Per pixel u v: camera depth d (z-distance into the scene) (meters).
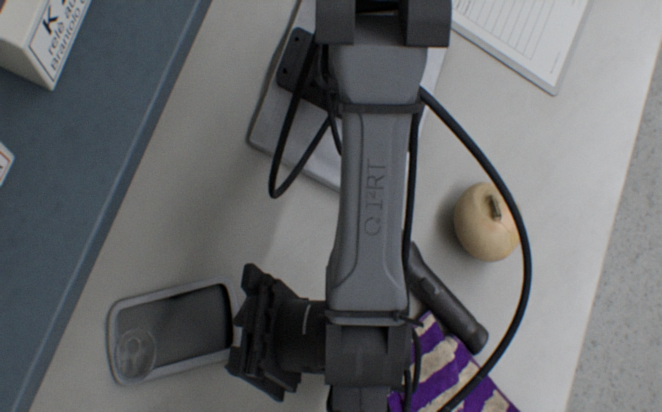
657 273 1.742
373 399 0.578
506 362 0.804
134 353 0.796
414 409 0.750
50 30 0.375
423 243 0.836
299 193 0.847
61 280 0.371
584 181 0.860
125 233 0.830
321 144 0.845
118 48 0.404
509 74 0.892
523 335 0.812
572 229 0.844
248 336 0.629
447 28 0.416
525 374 0.801
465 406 0.786
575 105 0.884
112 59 0.402
